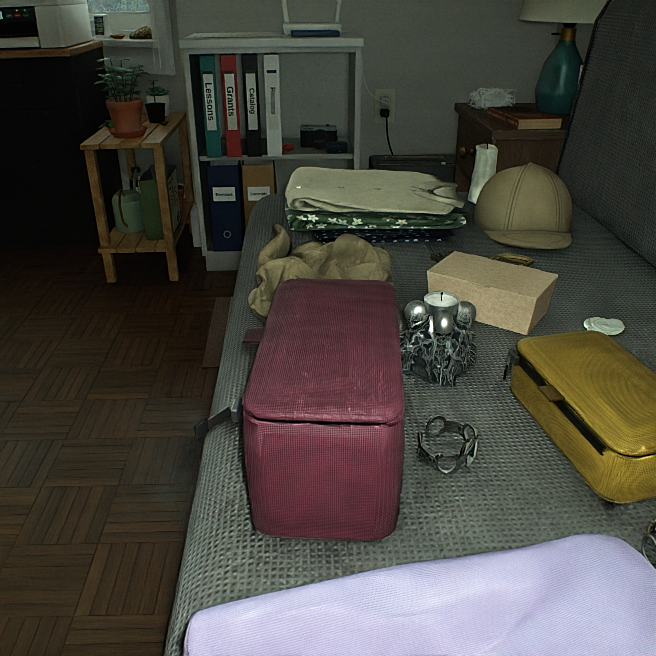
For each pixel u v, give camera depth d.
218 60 2.075
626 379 0.602
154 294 2.028
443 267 0.864
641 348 0.784
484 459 0.601
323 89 2.135
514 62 2.149
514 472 0.585
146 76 2.444
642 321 0.846
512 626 0.391
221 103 2.141
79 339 1.771
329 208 1.060
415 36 2.096
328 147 1.984
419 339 0.714
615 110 1.122
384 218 1.076
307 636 0.383
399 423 0.463
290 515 0.498
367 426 0.456
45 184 2.284
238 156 1.957
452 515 0.537
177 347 1.731
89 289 2.064
